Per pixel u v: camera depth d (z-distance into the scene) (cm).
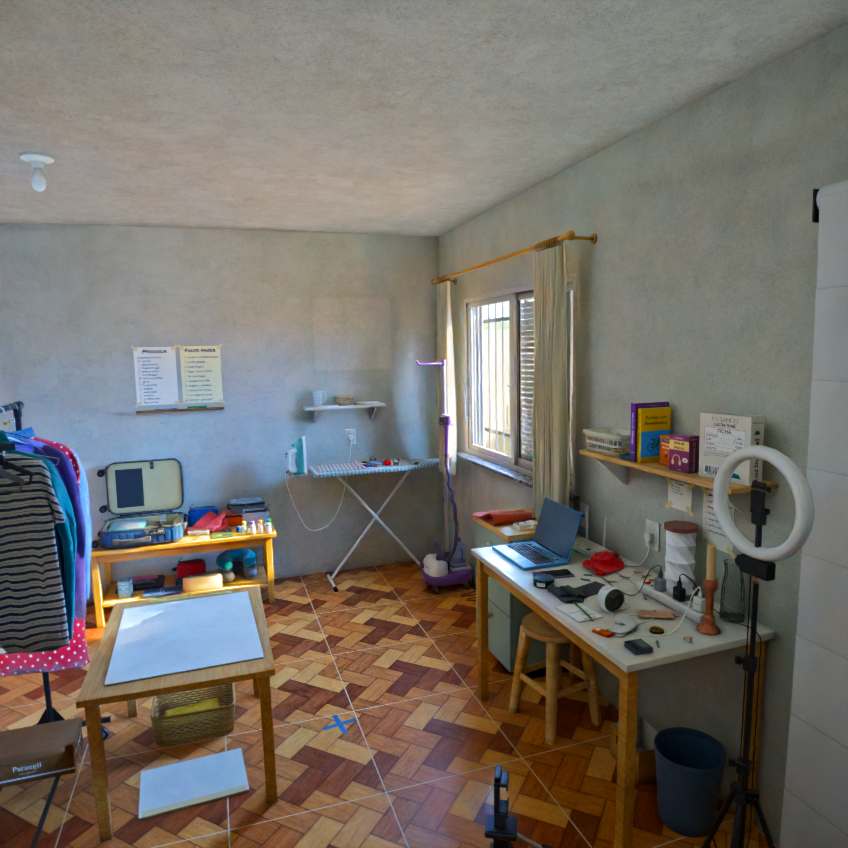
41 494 205.3
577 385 305.6
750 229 201.3
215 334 433.6
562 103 220.7
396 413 482.1
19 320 394.0
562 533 276.2
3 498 201.1
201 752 260.5
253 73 191.2
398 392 480.9
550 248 290.1
